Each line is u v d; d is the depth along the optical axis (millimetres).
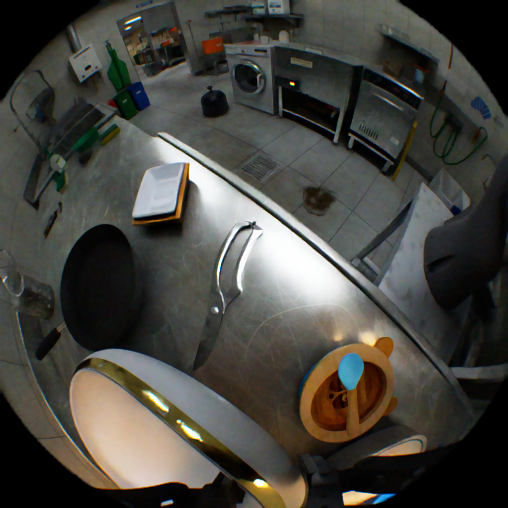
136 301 262
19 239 351
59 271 336
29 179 513
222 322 272
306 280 283
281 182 1424
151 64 3203
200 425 68
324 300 269
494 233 125
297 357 243
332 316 259
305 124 1690
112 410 129
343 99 1064
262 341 257
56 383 195
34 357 178
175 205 297
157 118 2077
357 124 1198
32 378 126
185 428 65
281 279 287
